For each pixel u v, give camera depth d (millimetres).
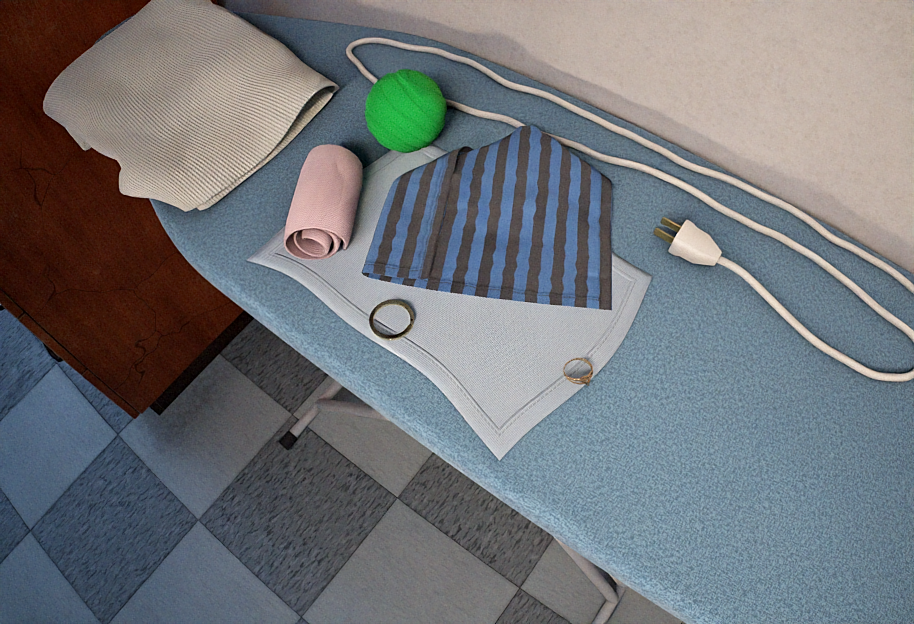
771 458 337
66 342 912
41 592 1035
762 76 448
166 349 1145
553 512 325
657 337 383
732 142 514
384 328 387
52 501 1140
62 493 1151
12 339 1361
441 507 1151
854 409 351
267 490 1168
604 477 334
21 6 592
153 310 1062
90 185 814
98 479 1171
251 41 522
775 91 450
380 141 447
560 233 425
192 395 1281
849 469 330
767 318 389
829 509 318
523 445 346
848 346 376
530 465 339
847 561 301
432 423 354
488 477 338
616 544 314
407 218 429
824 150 457
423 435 355
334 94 519
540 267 410
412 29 665
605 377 368
